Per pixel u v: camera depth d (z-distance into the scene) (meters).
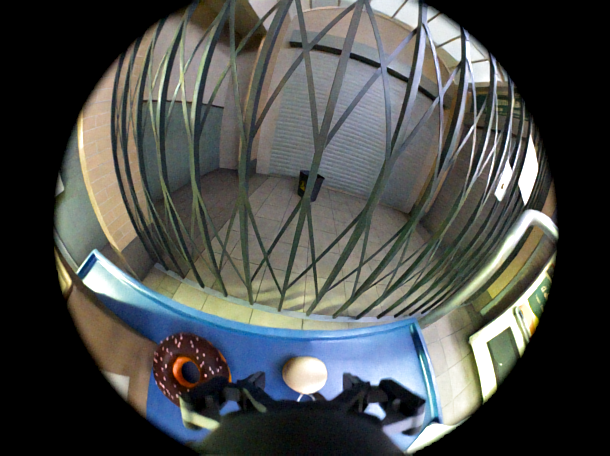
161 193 1.302
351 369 0.136
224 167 2.626
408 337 0.179
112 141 0.197
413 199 2.728
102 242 0.470
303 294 0.916
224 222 1.311
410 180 2.480
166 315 0.127
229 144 2.355
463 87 0.113
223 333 0.147
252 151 2.215
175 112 1.009
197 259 0.895
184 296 0.644
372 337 0.182
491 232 0.358
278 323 0.714
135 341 0.052
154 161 1.030
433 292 1.087
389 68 1.226
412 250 1.672
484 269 0.100
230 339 0.143
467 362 0.354
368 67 1.377
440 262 0.475
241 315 0.692
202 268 0.853
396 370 0.128
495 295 0.617
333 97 0.218
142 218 0.457
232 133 2.232
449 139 0.222
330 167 2.530
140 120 0.206
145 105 0.547
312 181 0.327
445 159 0.248
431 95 1.321
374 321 0.807
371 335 0.184
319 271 1.112
